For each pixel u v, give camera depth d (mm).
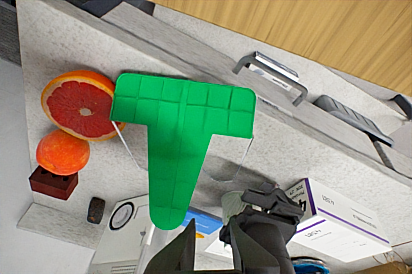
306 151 401
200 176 482
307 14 281
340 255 485
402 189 441
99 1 408
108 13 369
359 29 286
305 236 444
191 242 188
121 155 464
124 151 455
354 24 283
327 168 424
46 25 300
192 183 294
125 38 316
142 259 420
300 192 445
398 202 470
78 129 345
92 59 326
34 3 283
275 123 367
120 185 540
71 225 659
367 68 317
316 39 300
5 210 637
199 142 300
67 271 615
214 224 580
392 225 530
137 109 306
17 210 649
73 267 626
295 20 287
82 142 406
